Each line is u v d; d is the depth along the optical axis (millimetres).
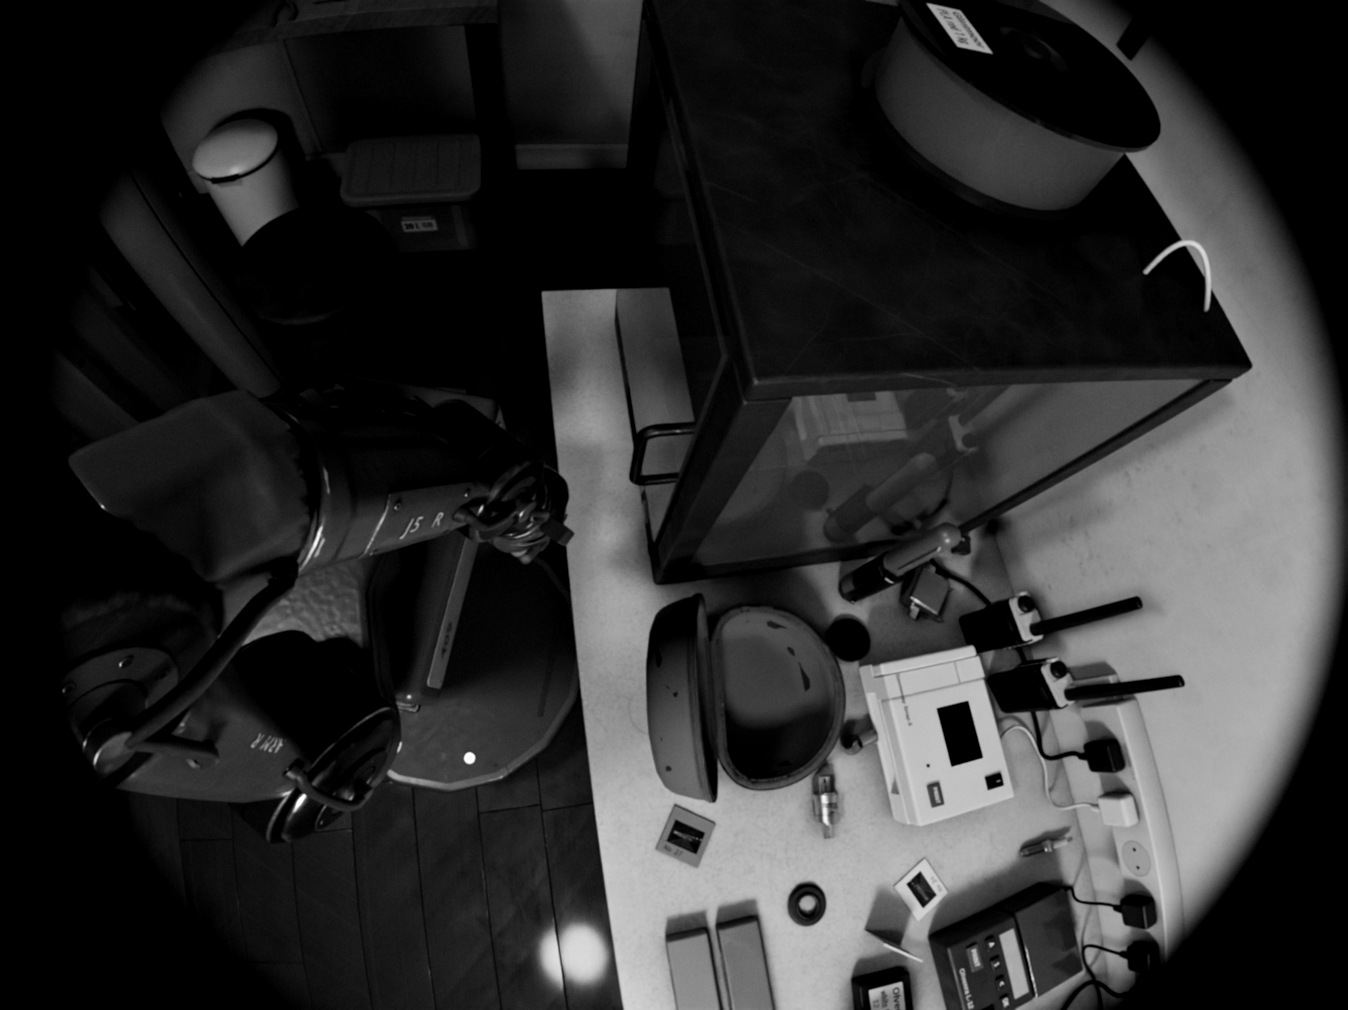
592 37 1589
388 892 1153
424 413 274
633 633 684
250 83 1455
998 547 811
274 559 170
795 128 368
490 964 1134
